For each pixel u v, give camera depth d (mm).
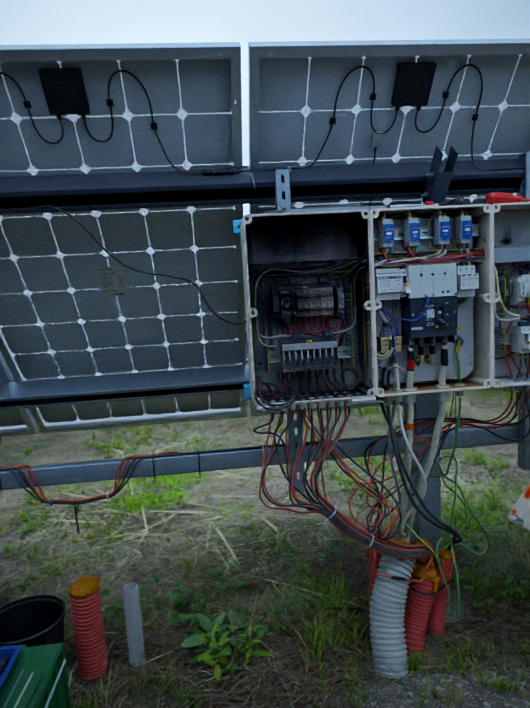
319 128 1633
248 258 1571
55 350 2177
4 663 1376
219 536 2492
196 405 2547
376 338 1535
